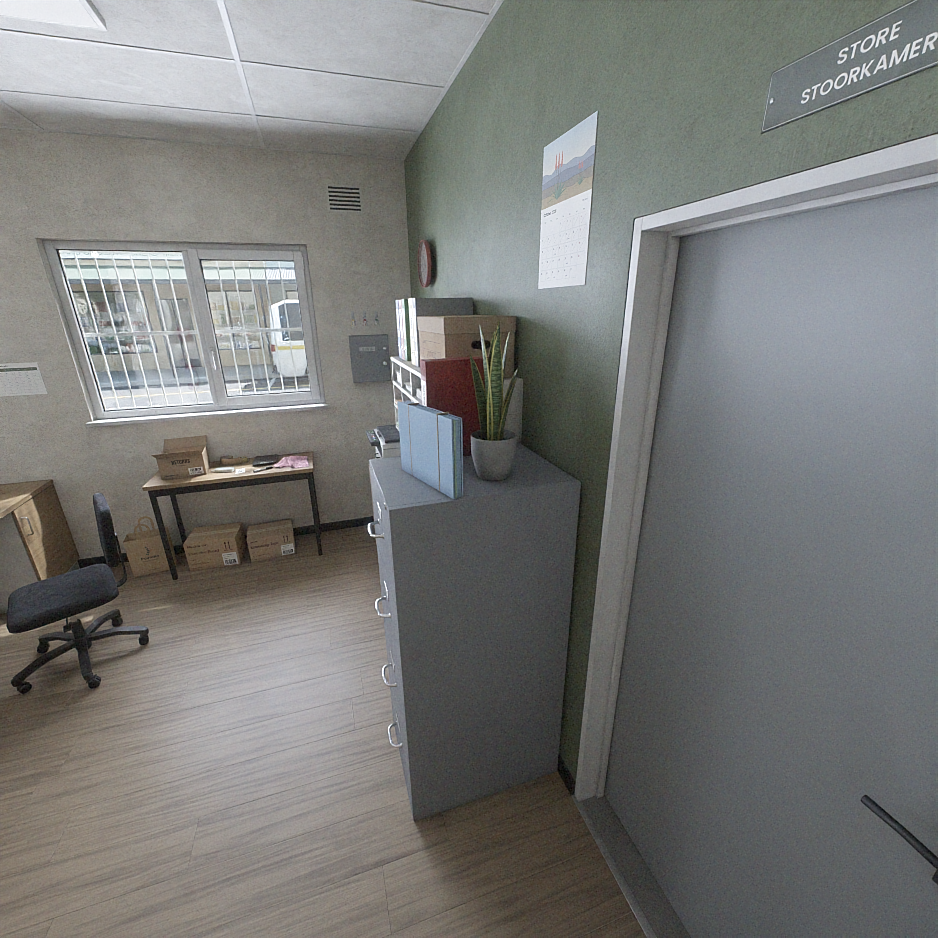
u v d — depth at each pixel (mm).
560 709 1749
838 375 795
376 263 3380
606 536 1353
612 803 1721
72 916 1447
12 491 2967
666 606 1296
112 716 2163
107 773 1895
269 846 1628
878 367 737
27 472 3124
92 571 2543
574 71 1230
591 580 1463
